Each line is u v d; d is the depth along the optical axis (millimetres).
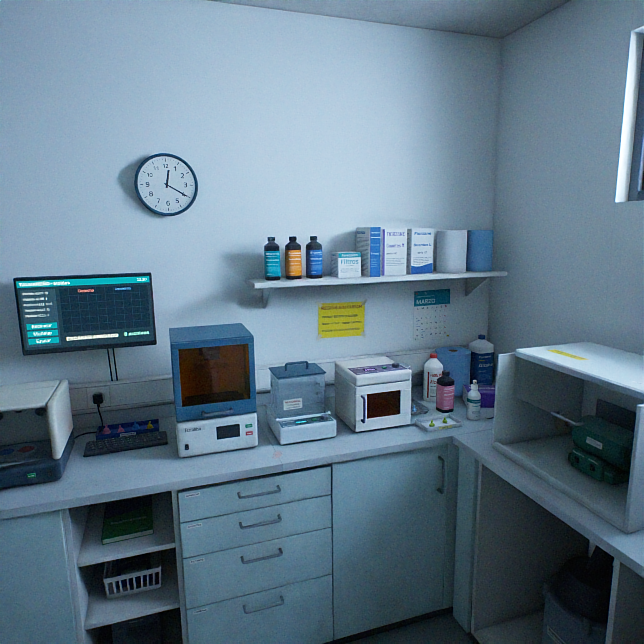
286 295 2261
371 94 2229
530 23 2209
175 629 1986
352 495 1855
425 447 1924
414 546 1989
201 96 2005
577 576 1688
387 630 2106
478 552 1893
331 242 2288
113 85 1898
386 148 2296
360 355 2419
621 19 1790
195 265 2110
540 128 2196
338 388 2106
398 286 2437
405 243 2247
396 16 2122
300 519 1801
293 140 2153
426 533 1998
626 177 1863
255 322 2236
